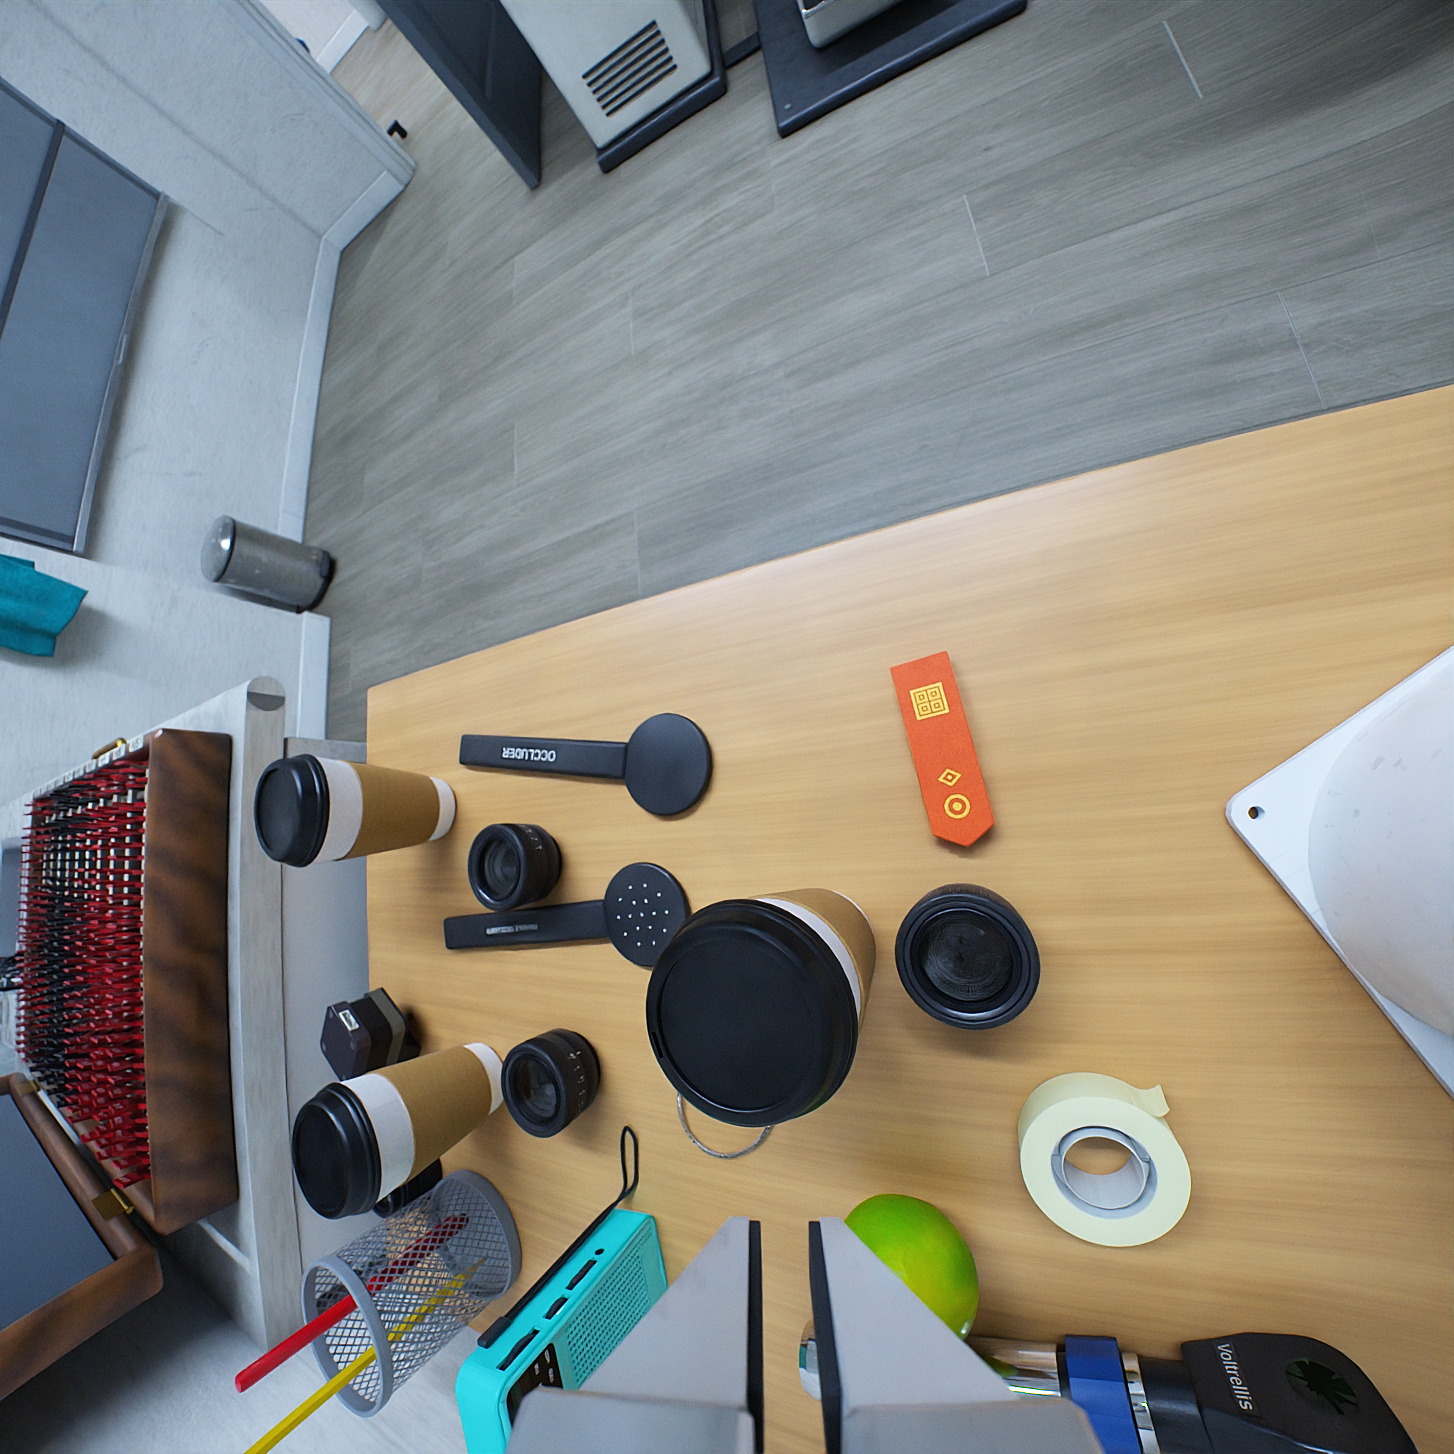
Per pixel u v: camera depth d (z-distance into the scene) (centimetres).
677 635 29.5
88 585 131.6
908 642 23.8
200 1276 36.2
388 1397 22.4
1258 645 17.8
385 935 39.4
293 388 216.2
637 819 29.6
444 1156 34.6
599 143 142.2
